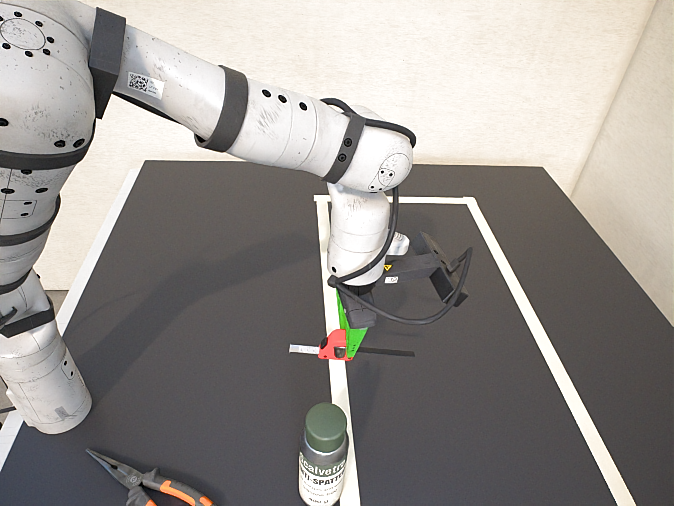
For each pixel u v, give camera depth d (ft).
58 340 2.234
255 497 2.286
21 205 1.137
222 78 1.199
